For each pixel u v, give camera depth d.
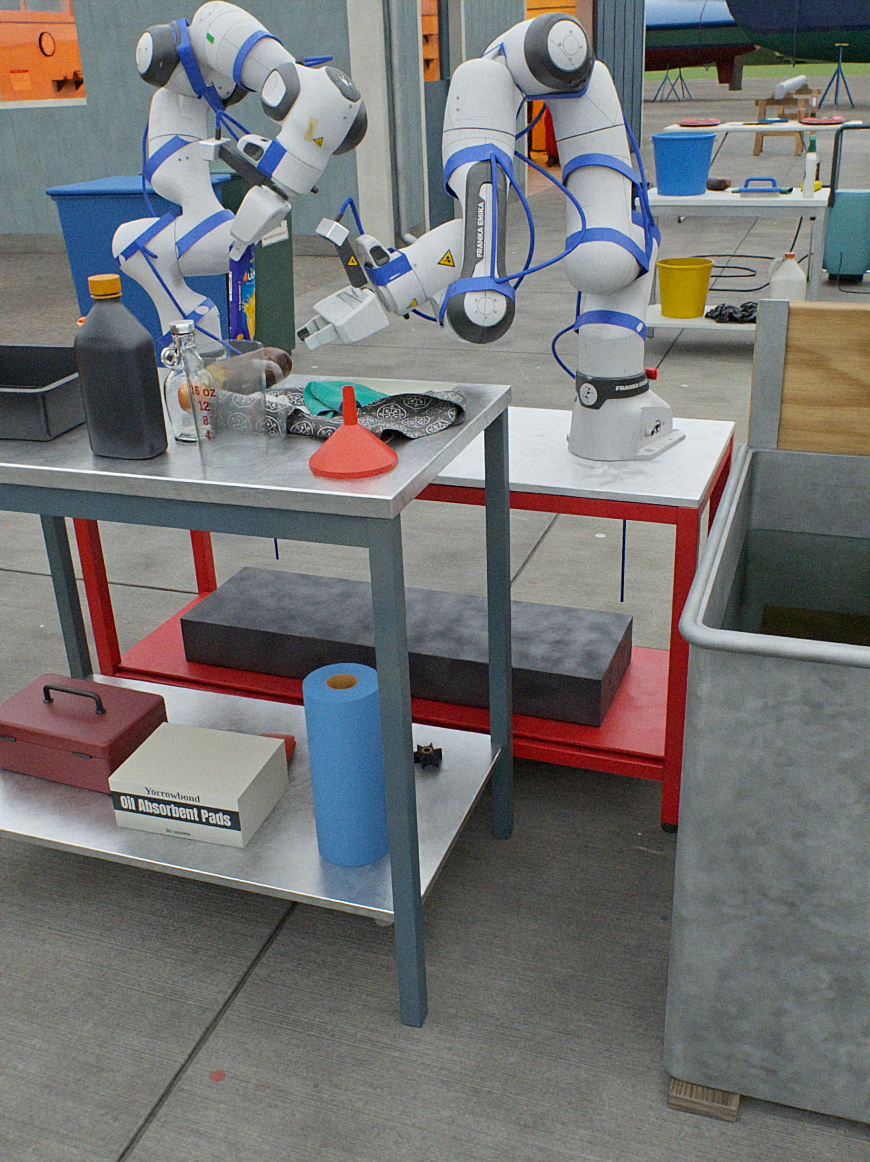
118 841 1.748
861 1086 1.405
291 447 1.485
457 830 1.744
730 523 1.508
